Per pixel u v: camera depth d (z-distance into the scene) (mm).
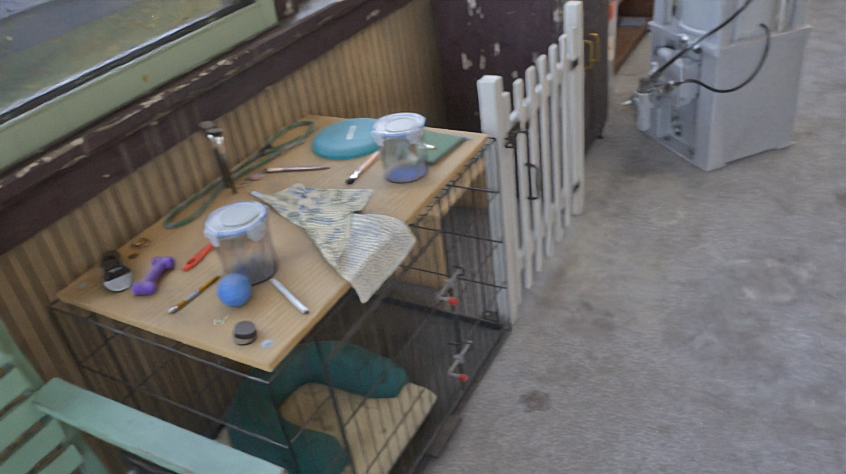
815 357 1903
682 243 2413
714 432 1743
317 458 1645
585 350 2044
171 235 1561
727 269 2266
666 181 2761
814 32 3900
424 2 2610
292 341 1214
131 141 1567
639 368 1957
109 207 1568
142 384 1737
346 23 2185
